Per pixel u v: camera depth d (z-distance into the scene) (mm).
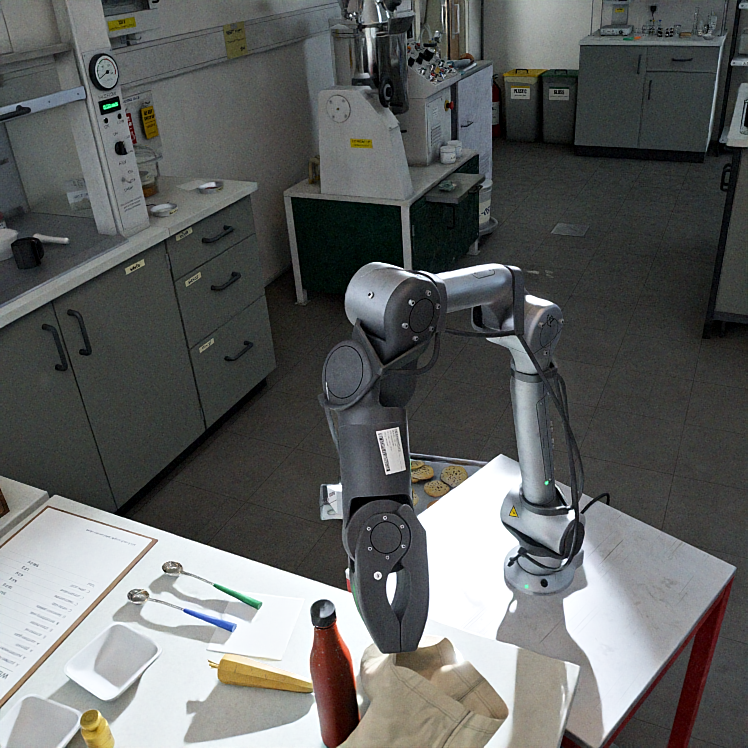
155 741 808
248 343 2880
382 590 630
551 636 1011
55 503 1182
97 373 2215
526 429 931
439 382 3142
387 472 656
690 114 5488
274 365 3121
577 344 3344
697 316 3500
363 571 630
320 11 4107
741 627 1952
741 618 1978
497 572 1121
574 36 6258
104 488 2323
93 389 2211
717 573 1086
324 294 4004
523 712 810
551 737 781
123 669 893
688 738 1300
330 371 685
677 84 5427
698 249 4205
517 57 6549
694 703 1232
